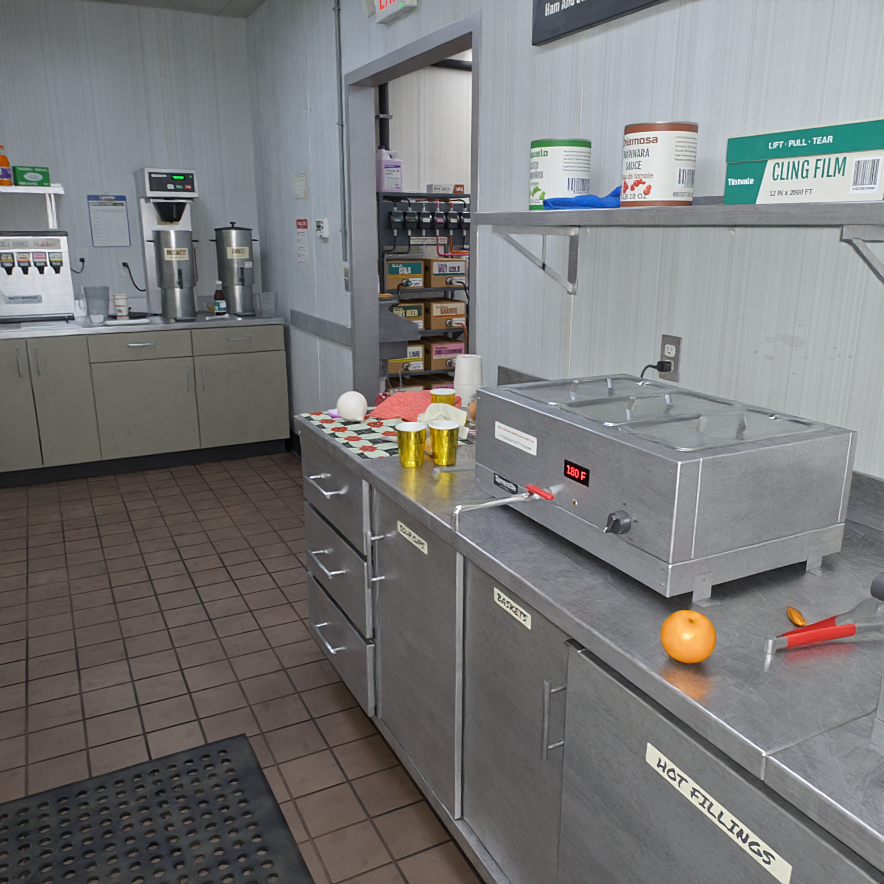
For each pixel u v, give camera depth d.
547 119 2.334
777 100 1.625
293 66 4.347
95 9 4.699
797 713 0.939
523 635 1.430
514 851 1.565
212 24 5.002
